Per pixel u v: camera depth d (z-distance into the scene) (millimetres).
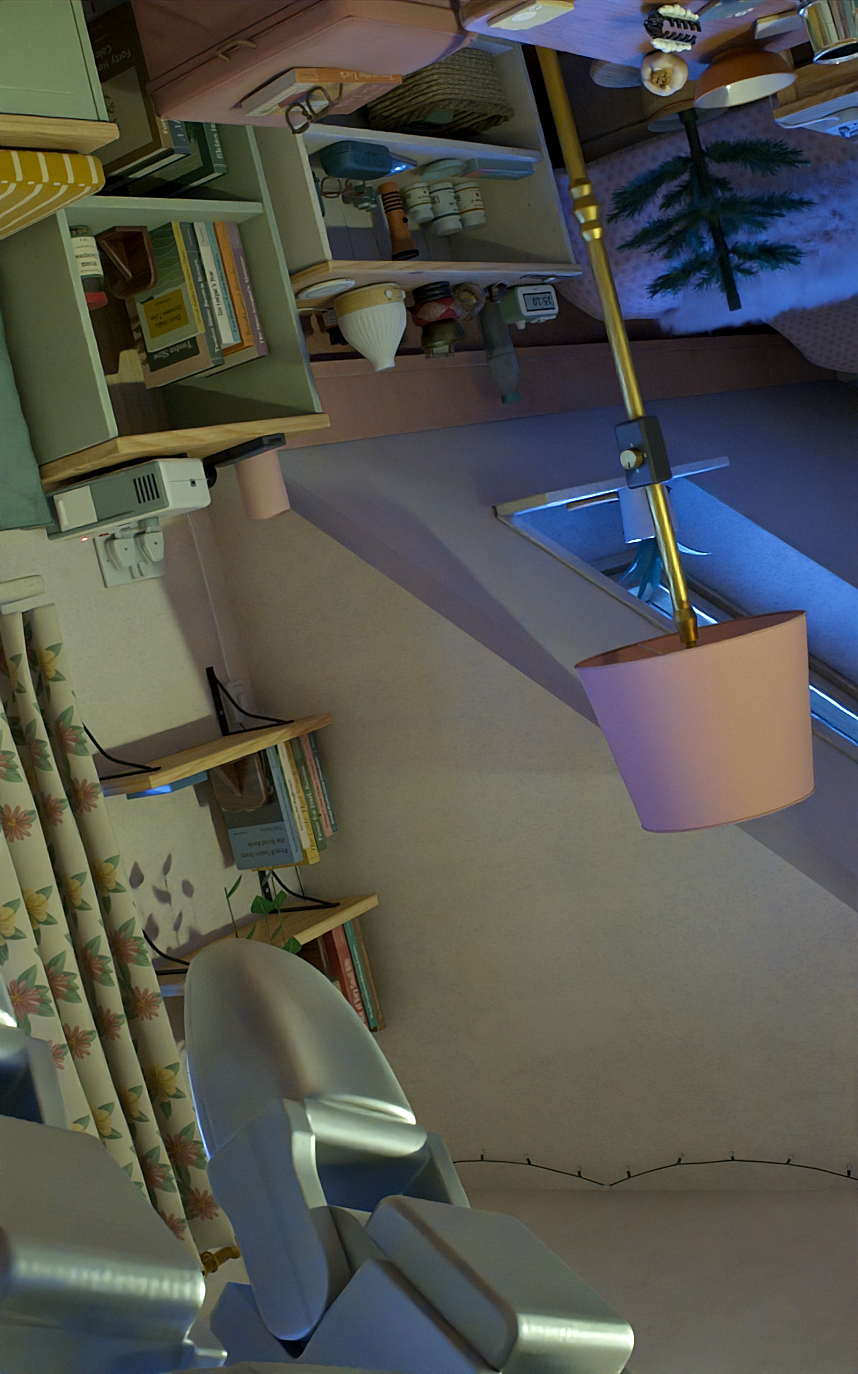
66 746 2565
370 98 2528
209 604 3040
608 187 3728
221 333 2754
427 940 2996
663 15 1902
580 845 2780
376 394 3446
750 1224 2601
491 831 2872
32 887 2432
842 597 3813
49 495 2555
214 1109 193
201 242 2745
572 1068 2880
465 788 2884
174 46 2411
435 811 2928
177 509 2558
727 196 3226
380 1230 172
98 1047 2459
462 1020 2990
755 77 2281
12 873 2382
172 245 2700
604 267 2326
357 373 3393
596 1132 2879
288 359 2835
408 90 3384
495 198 3647
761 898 2616
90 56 2289
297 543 2975
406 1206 171
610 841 2747
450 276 3223
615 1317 169
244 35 2329
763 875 2606
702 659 2222
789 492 4251
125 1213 134
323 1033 198
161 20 2415
